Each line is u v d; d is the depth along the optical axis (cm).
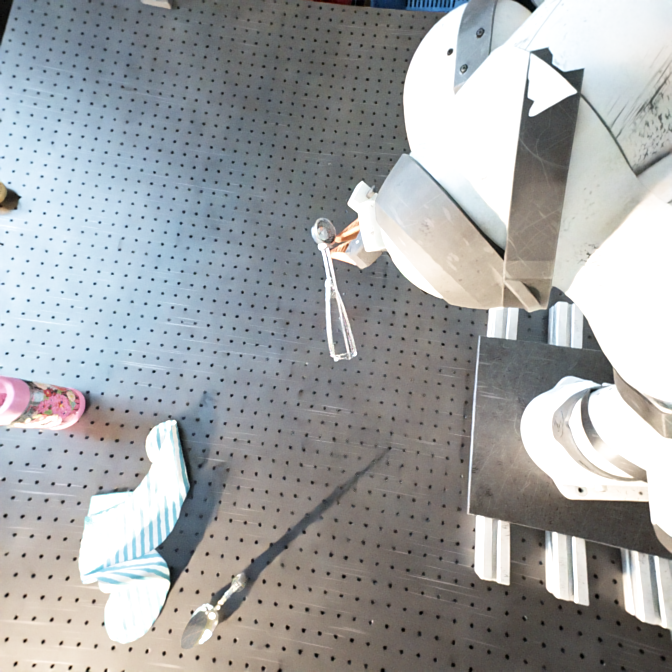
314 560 74.7
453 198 23.4
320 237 79.2
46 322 87.3
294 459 78.9
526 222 22.6
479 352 77.8
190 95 99.4
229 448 79.8
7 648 74.2
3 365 85.5
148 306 87.5
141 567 74.3
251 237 90.6
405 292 86.2
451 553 74.2
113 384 83.8
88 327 86.8
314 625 72.5
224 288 87.9
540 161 21.7
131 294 88.3
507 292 24.9
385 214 25.6
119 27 103.8
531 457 73.1
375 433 79.4
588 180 22.2
